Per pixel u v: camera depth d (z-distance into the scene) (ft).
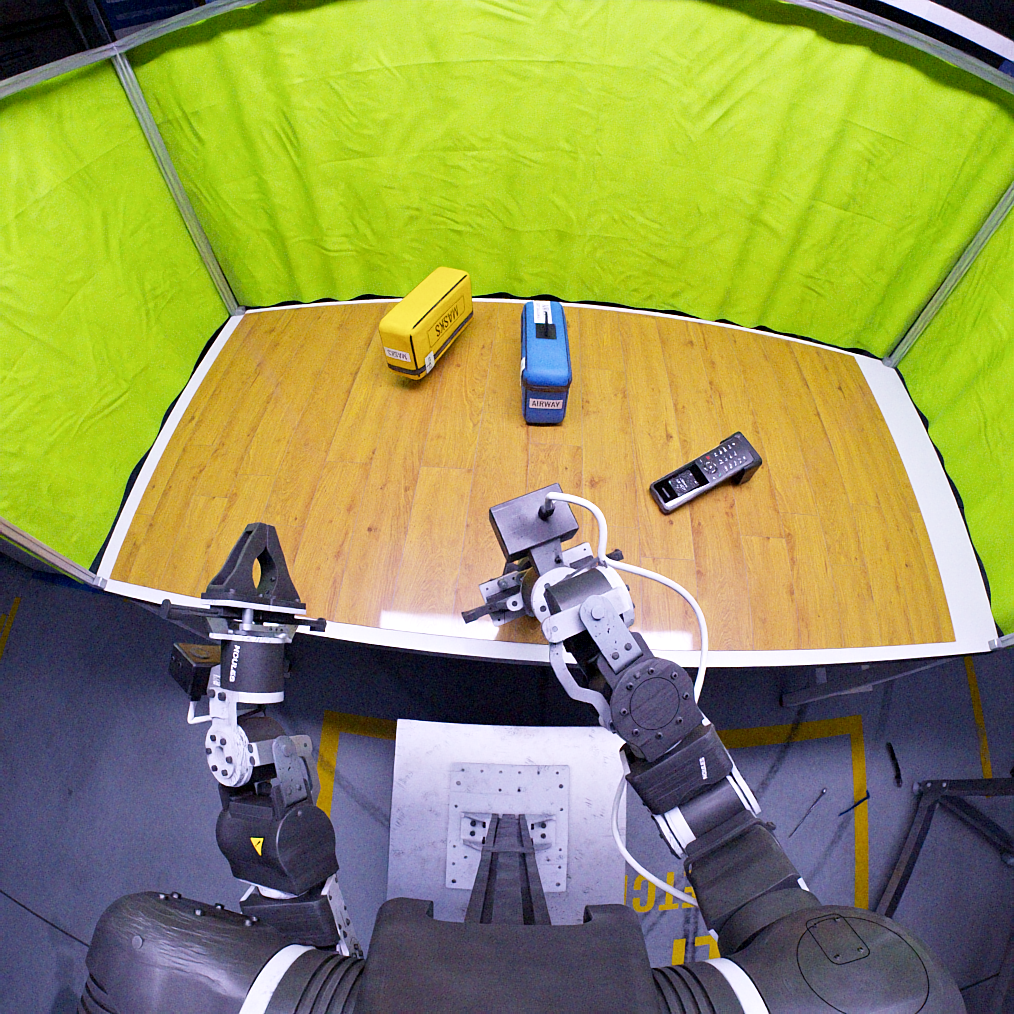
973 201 1.552
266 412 2.521
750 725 3.956
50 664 4.162
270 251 2.698
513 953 0.477
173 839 3.345
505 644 1.876
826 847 3.235
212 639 3.028
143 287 2.128
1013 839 2.579
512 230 2.544
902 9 1.004
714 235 2.347
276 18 1.303
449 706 4.175
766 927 0.518
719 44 1.339
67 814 3.285
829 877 3.072
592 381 2.568
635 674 0.972
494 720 4.108
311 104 1.767
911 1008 0.251
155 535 2.131
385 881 3.335
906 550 2.009
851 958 0.351
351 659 4.392
